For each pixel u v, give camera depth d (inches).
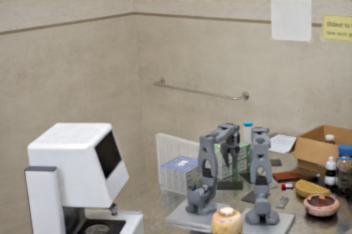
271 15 105.25
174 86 123.37
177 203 82.14
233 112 117.45
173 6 121.92
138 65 134.45
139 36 131.73
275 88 108.62
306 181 84.62
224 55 115.36
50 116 119.33
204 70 120.19
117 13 127.48
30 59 113.82
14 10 109.77
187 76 124.12
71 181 63.95
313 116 104.33
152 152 138.86
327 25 97.97
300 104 105.62
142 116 138.12
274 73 107.93
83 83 123.93
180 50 123.65
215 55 117.03
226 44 114.30
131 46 131.94
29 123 116.06
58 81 119.30
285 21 103.49
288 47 104.39
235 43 112.65
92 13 122.65
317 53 100.59
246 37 110.42
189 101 125.60
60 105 120.64
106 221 70.68
